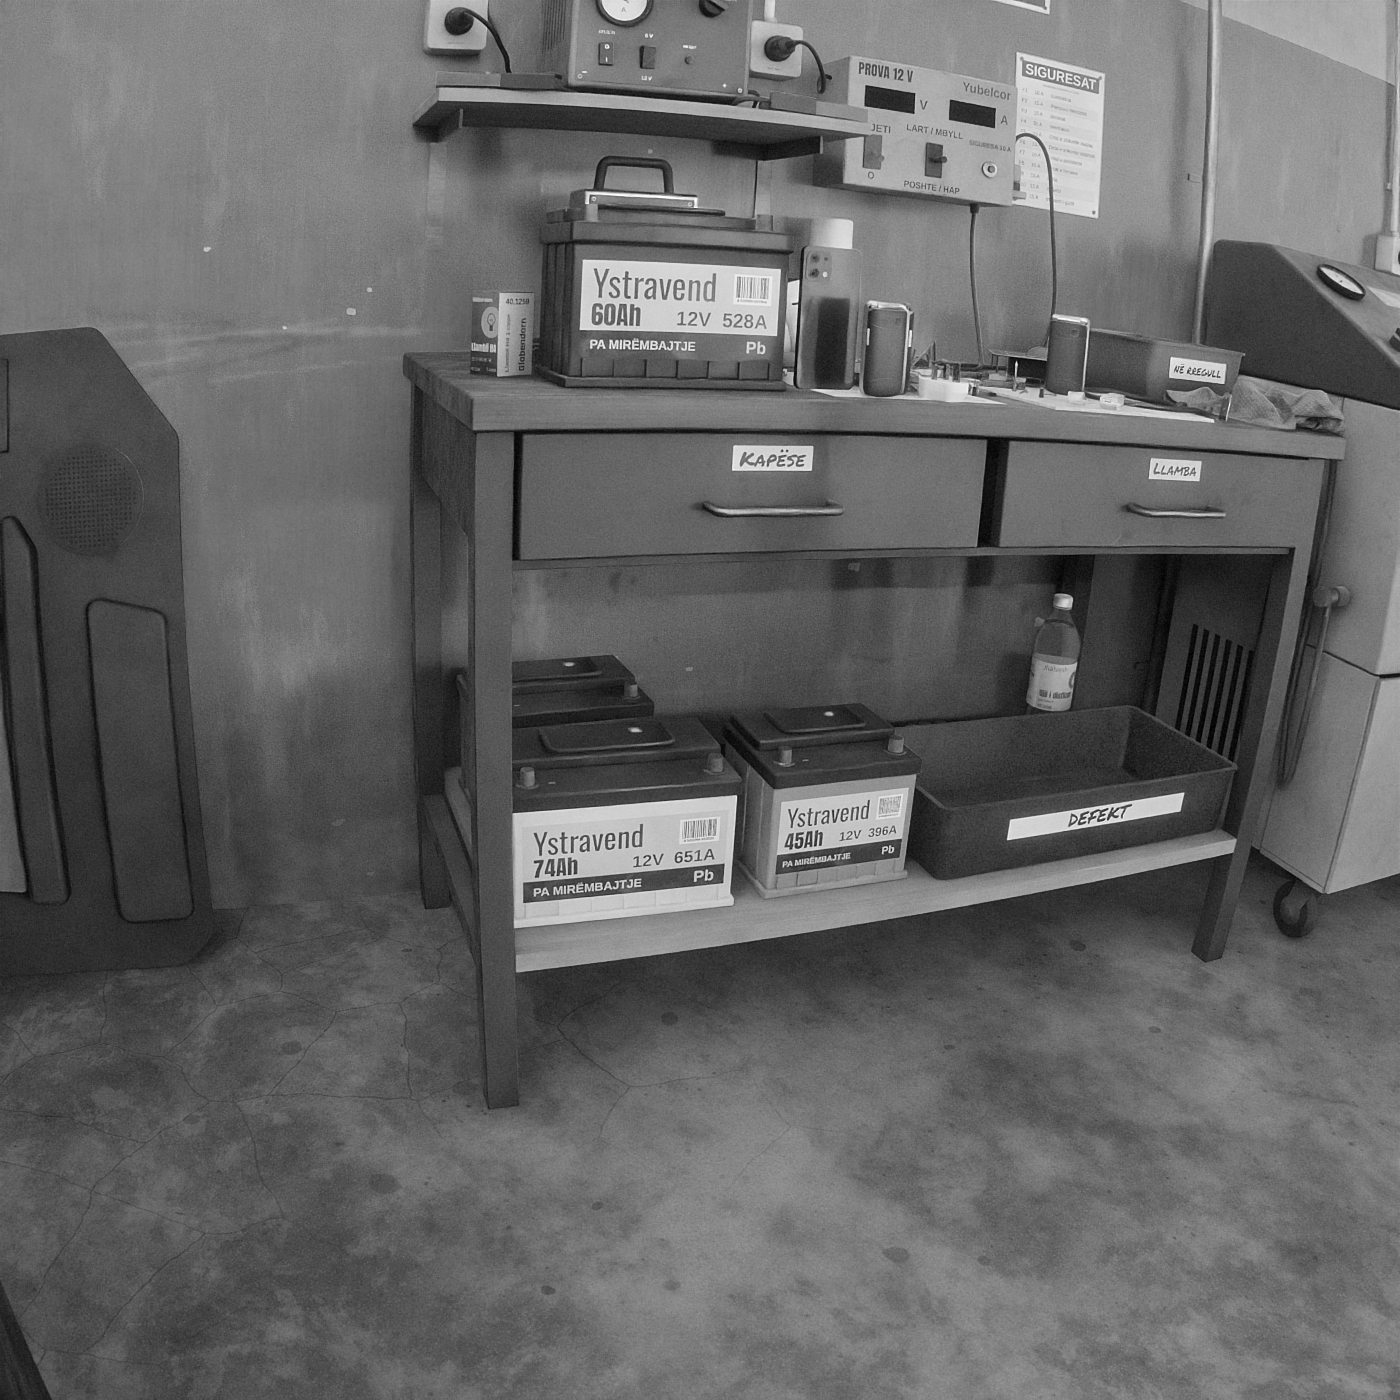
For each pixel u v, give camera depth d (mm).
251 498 1634
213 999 1583
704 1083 1505
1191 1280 1151
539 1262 1183
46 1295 1018
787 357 1582
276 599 1695
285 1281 1109
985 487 1414
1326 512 1672
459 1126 1389
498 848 1310
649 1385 1029
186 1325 1025
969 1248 1223
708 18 1386
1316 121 2021
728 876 1486
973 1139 1407
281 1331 1042
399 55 1489
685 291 1211
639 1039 1590
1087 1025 1644
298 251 1541
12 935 1550
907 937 1874
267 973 1662
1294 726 1805
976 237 1871
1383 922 1917
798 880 1526
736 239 1204
